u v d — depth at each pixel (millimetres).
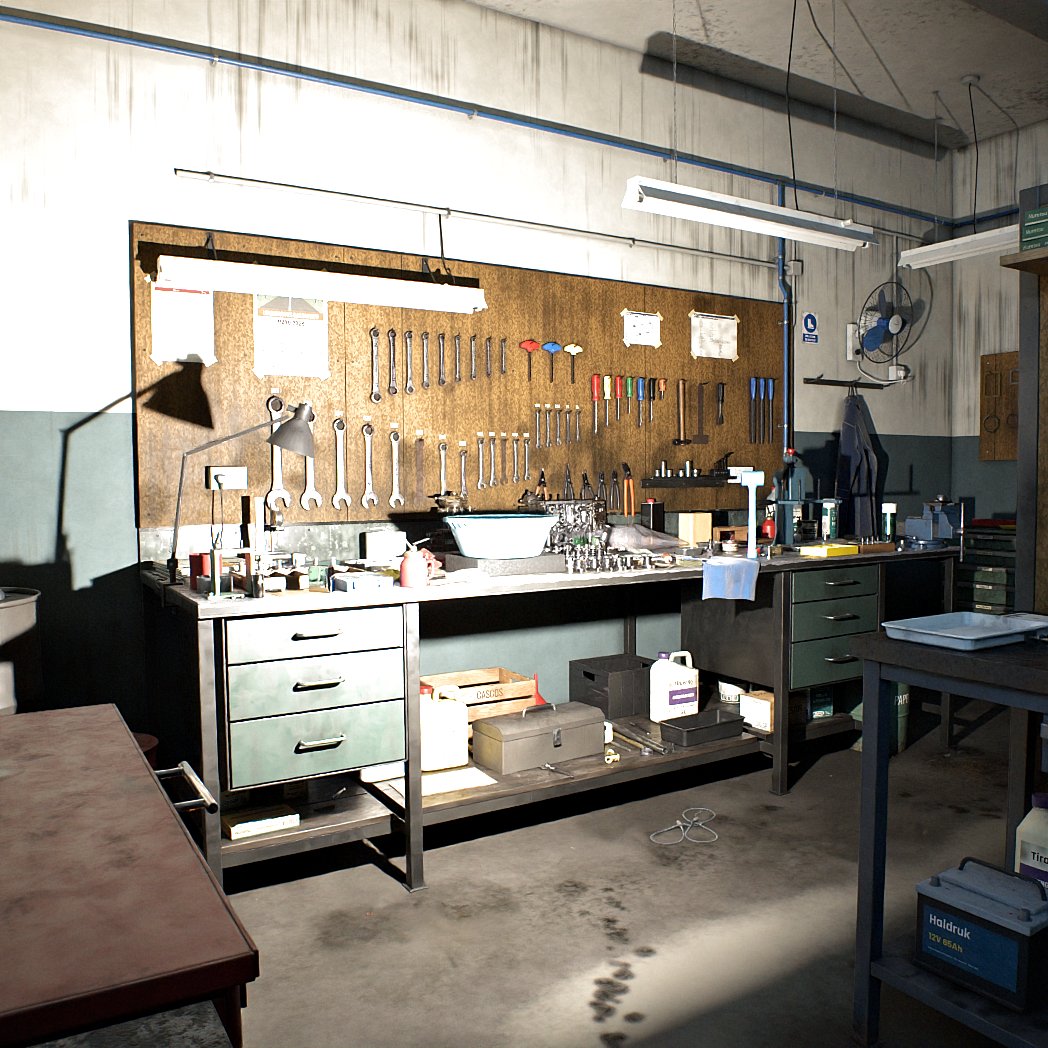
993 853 2837
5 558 2938
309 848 2603
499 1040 1920
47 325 2971
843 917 2446
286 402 3364
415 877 2649
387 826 2726
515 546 2822
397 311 3575
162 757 3222
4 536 2934
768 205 3374
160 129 3121
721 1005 2040
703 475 4430
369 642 2541
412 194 3621
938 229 5363
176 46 3132
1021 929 1639
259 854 2528
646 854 2893
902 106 4765
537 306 3904
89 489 3062
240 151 3267
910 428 5295
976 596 4931
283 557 3191
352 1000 2074
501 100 3808
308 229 3411
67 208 2983
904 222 5196
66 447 3019
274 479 3334
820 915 2461
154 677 3142
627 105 4145
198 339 3190
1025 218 1963
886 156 5094
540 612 4022
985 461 5323
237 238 3243
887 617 5260
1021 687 1534
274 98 3320
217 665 2400
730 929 2395
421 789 2647
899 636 1796
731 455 4520
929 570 5448
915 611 5395
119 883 715
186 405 3181
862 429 4892
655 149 4239
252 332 3288
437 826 3146
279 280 3181
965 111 4814
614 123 4112
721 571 3149
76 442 3034
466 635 3837
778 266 4650
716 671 3765
